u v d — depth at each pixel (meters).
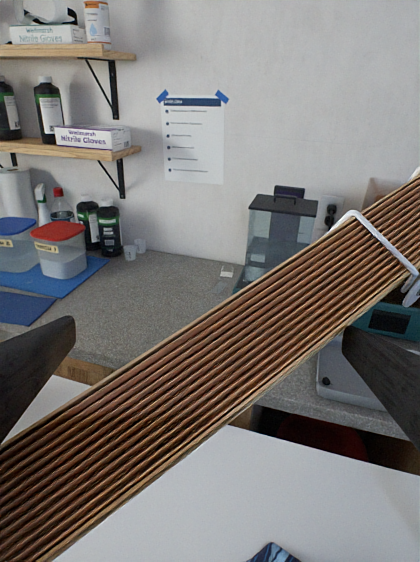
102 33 0.995
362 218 0.118
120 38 1.114
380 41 0.936
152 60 1.118
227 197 1.255
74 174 1.385
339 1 0.922
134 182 1.329
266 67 1.040
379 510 0.574
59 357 0.097
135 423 0.089
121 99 1.201
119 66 1.154
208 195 1.271
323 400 0.781
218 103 1.122
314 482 0.614
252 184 1.210
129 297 1.116
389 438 1.229
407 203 0.129
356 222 0.120
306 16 0.957
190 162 1.234
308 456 0.657
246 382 0.095
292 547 0.524
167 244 1.411
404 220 0.127
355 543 0.530
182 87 1.130
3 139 1.270
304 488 0.604
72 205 1.454
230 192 1.244
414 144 1.023
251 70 1.054
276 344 0.099
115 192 1.371
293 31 0.981
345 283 0.109
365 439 1.546
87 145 1.144
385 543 0.531
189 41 1.064
